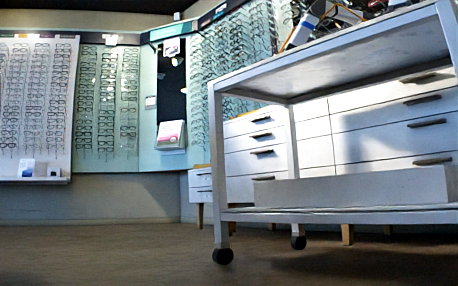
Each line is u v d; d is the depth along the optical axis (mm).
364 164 1352
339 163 1442
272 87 1321
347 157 1415
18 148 2826
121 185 3137
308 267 1037
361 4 3471
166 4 3387
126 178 3162
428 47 947
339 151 1447
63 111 3018
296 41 1287
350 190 904
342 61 1065
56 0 3101
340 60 1057
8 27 3048
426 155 1164
